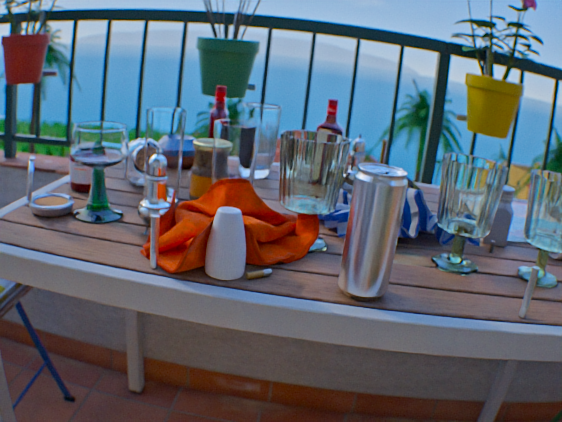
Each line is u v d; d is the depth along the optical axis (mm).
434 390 1387
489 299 585
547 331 510
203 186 788
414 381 1385
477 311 551
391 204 520
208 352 1434
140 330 1360
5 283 965
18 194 1372
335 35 1199
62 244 606
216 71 1115
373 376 1394
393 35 1179
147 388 1441
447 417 1403
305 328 534
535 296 601
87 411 1285
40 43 1176
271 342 1399
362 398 1413
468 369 1355
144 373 1481
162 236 621
